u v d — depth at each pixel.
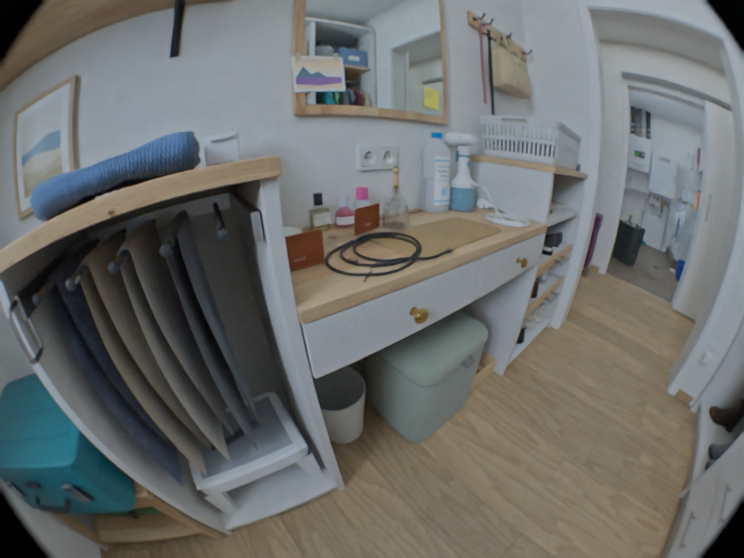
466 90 0.883
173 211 0.483
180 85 0.397
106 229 0.387
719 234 0.825
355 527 0.579
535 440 0.805
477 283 0.634
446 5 0.657
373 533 0.560
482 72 0.832
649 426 0.643
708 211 0.884
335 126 0.673
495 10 0.780
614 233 1.906
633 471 0.499
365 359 0.930
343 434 0.839
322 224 0.700
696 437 0.393
